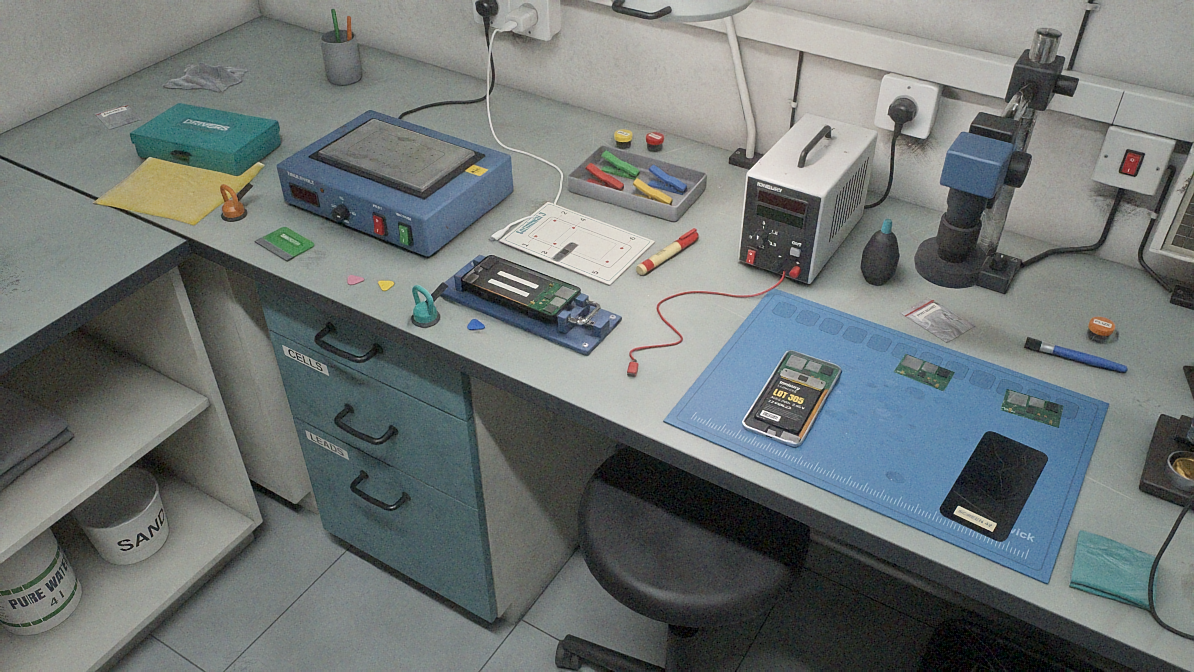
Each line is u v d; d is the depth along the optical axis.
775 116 1.671
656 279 1.467
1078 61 1.369
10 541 1.547
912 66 1.465
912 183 1.604
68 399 1.791
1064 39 1.363
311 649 1.888
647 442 1.228
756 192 1.399
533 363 1.327
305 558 2.051
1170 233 1.337
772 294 1.433
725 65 1.668
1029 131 1.327
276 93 1.934
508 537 1.760
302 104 1.899
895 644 1.888
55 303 1.433
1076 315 1.397
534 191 1.655
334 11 1.923
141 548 1.908
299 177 1.559
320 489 1.906
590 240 1.537
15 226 1.586
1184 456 1.147
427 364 1.471
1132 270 1.477
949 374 1.297
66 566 1.815
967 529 1.106
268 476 2.051
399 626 1.926
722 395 1.273
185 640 1.905
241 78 1.985
